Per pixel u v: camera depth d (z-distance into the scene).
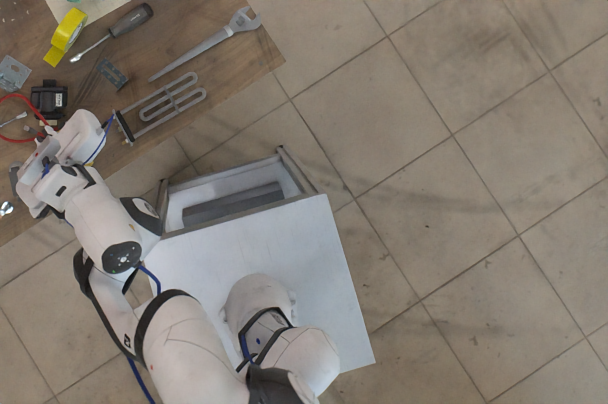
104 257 1.003
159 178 2.151
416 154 2.154
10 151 1.365
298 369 1.101
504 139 2.156
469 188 2.148
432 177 2.150
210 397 0.811
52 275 2.135
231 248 1.488
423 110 2.162
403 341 2.122
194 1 1.381
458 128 2.158
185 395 0.813
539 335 2.123
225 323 1.472
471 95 2.164
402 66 2.170
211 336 0.883
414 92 2.165
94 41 1.376
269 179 2.002
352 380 2.116
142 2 1.381
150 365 0.876
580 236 2.139
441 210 2.144
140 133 1.345
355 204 2.146
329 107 2.163
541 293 2.130
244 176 2.002
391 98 2.164
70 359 2.121
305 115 2.161
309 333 1.137
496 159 2.153
